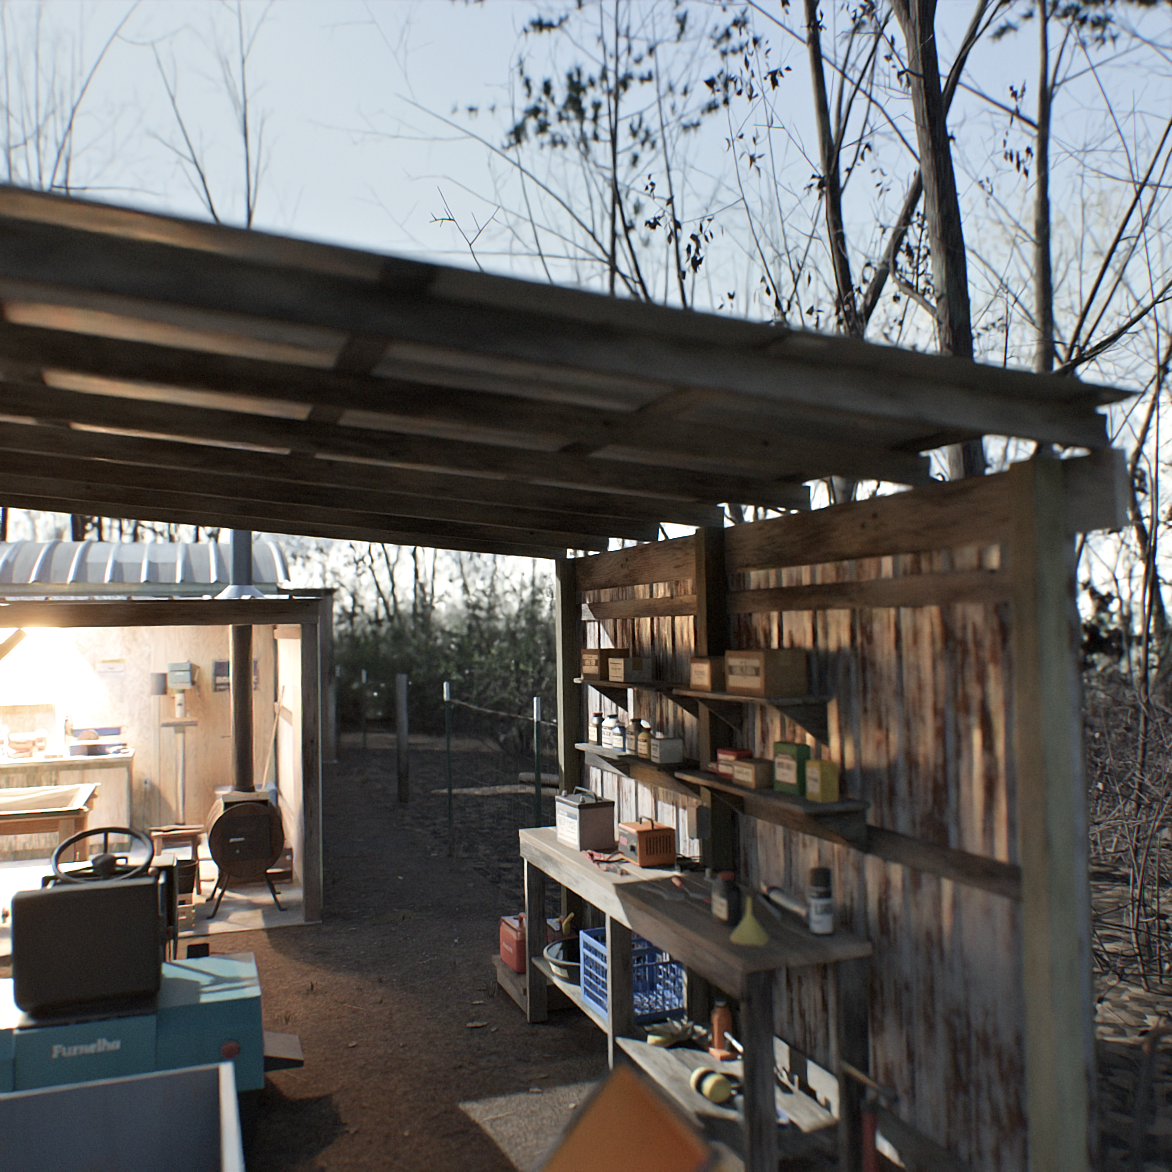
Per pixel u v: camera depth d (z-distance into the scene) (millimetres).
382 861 8635
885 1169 3311
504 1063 4557
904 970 3219
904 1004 3217
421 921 6824
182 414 3010
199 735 9961
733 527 4170
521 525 4651
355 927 6710
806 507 3667
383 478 3826
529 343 2022
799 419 2844
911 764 3179
